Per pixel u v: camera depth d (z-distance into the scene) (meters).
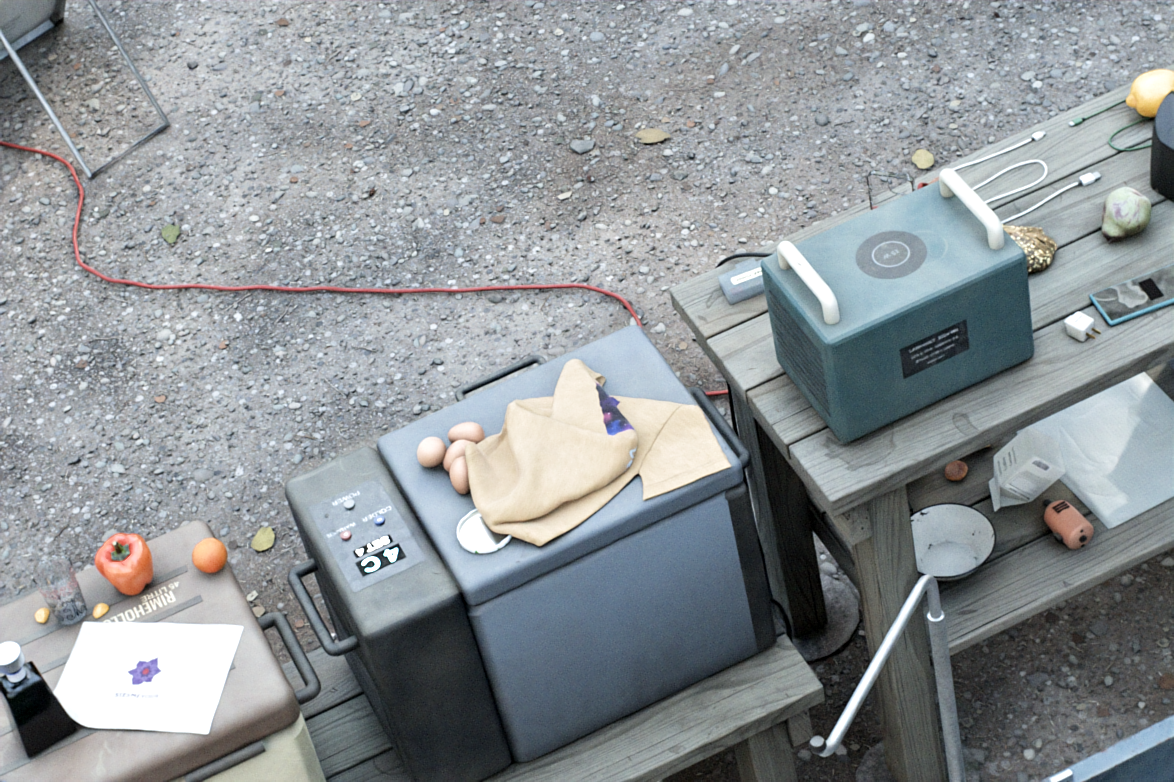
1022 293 4.017
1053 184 4.397
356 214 5.916
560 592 4.052
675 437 4.098
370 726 4.374
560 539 4.001
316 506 4.132
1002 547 4.504
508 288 5.652
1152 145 4.309
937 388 4.063
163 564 4.131
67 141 6.121
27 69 6.505
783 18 6.144
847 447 4.068
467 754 4.182
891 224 4.059
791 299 3.990
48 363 5.750
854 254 4.027
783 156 5.809
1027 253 4.246
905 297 3.945
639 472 4.058
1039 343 4.152
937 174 4.461
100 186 6.140
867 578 4.239
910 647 4.320
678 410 4.111
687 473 4.044
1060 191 4.375
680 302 4.351
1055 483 4.583
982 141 5.736
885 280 3.977
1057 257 4.277
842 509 4.019
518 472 4.062
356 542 4.065
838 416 4.016
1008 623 4.405
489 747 4.193
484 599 3.992
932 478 4.638
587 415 4.115
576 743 4.278
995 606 4.419
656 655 4.229
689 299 4.352
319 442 5.443
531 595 4.029
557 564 4.013
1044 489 4.525
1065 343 4.142
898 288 3.961
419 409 5.451
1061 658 4.746
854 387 3.986
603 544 4.029
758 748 4.336
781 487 4.611
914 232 4.039
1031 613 4.415
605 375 4.226
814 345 3.967
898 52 5.992
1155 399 4.646
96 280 5.912
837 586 4.938
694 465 4.053
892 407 4.046
